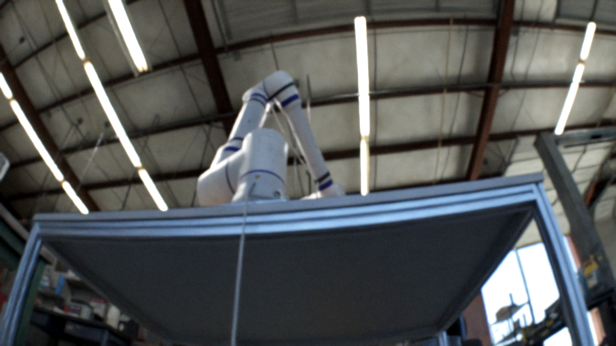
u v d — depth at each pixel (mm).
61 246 1039
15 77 4650
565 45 4260
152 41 4695
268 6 3556
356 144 6141
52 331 2322
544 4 3858
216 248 969
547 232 657
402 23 4317
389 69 5035
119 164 6270
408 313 1453
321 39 4598
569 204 3517
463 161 6326
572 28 3852
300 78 5211
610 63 4244
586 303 2342
